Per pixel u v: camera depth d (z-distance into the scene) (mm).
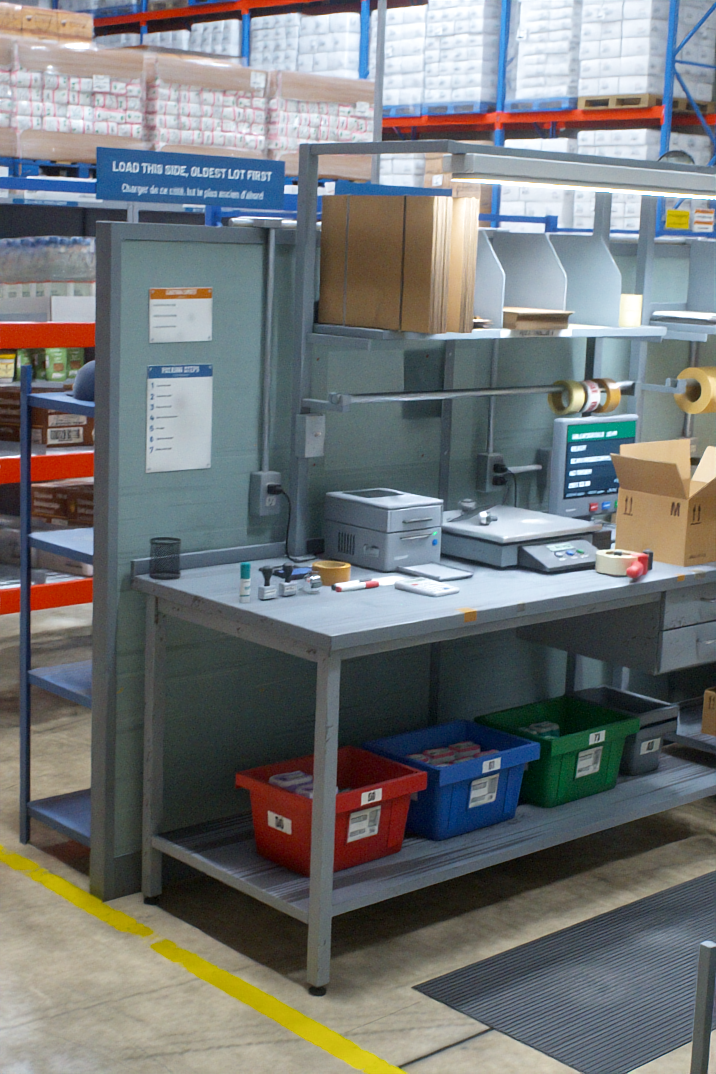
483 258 4703
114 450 4299
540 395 5371
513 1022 3896
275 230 4538
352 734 5043
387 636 3904
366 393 4548
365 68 21902
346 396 4463
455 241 4333
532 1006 3981
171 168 5977
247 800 4801
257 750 4796
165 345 4361
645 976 4165
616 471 4866
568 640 4944
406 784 4321
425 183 21141
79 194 9208
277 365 4623
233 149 15048
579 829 4642
